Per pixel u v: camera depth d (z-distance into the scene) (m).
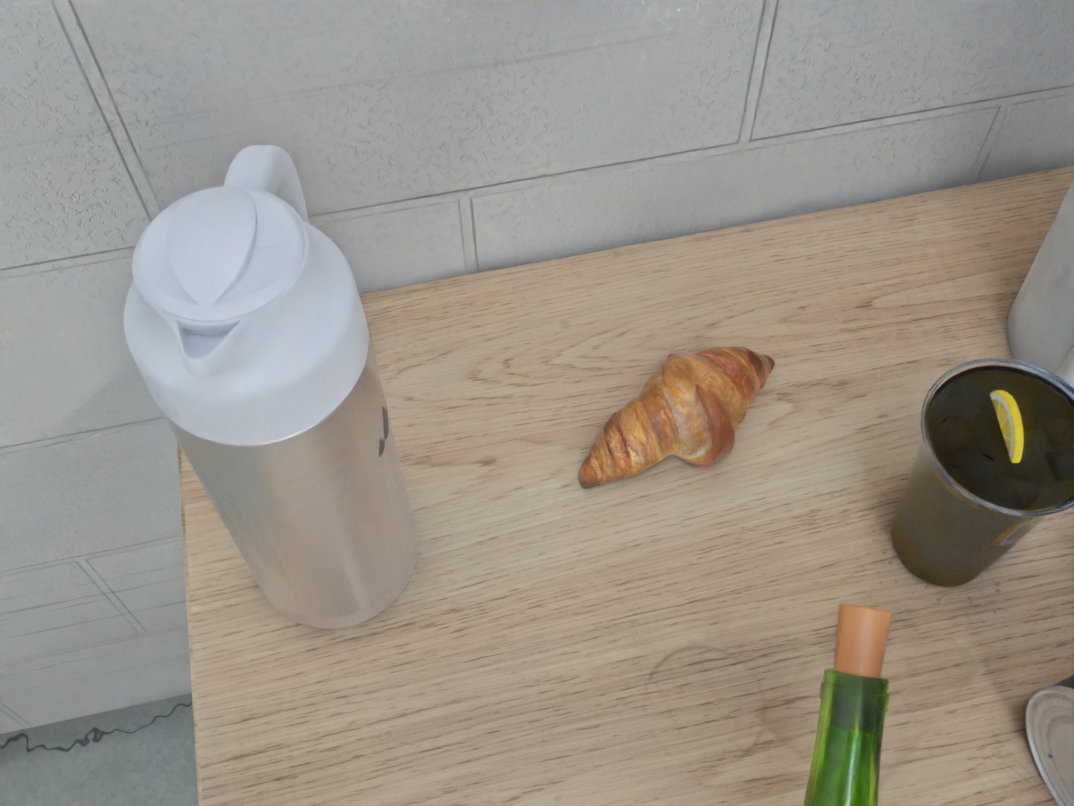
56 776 1.391
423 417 0.784
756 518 0.743
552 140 0.766
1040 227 0.867
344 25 0.653
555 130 0.759
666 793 0.654
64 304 0.795
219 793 0.655
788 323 0.823
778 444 0.771
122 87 0.655
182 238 0.458
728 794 0.653
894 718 0.675
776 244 0.860
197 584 0.721
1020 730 0.671
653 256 0.855
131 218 0.741
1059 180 0.892
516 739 0.670
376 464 0.587
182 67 0.652
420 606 0.713
